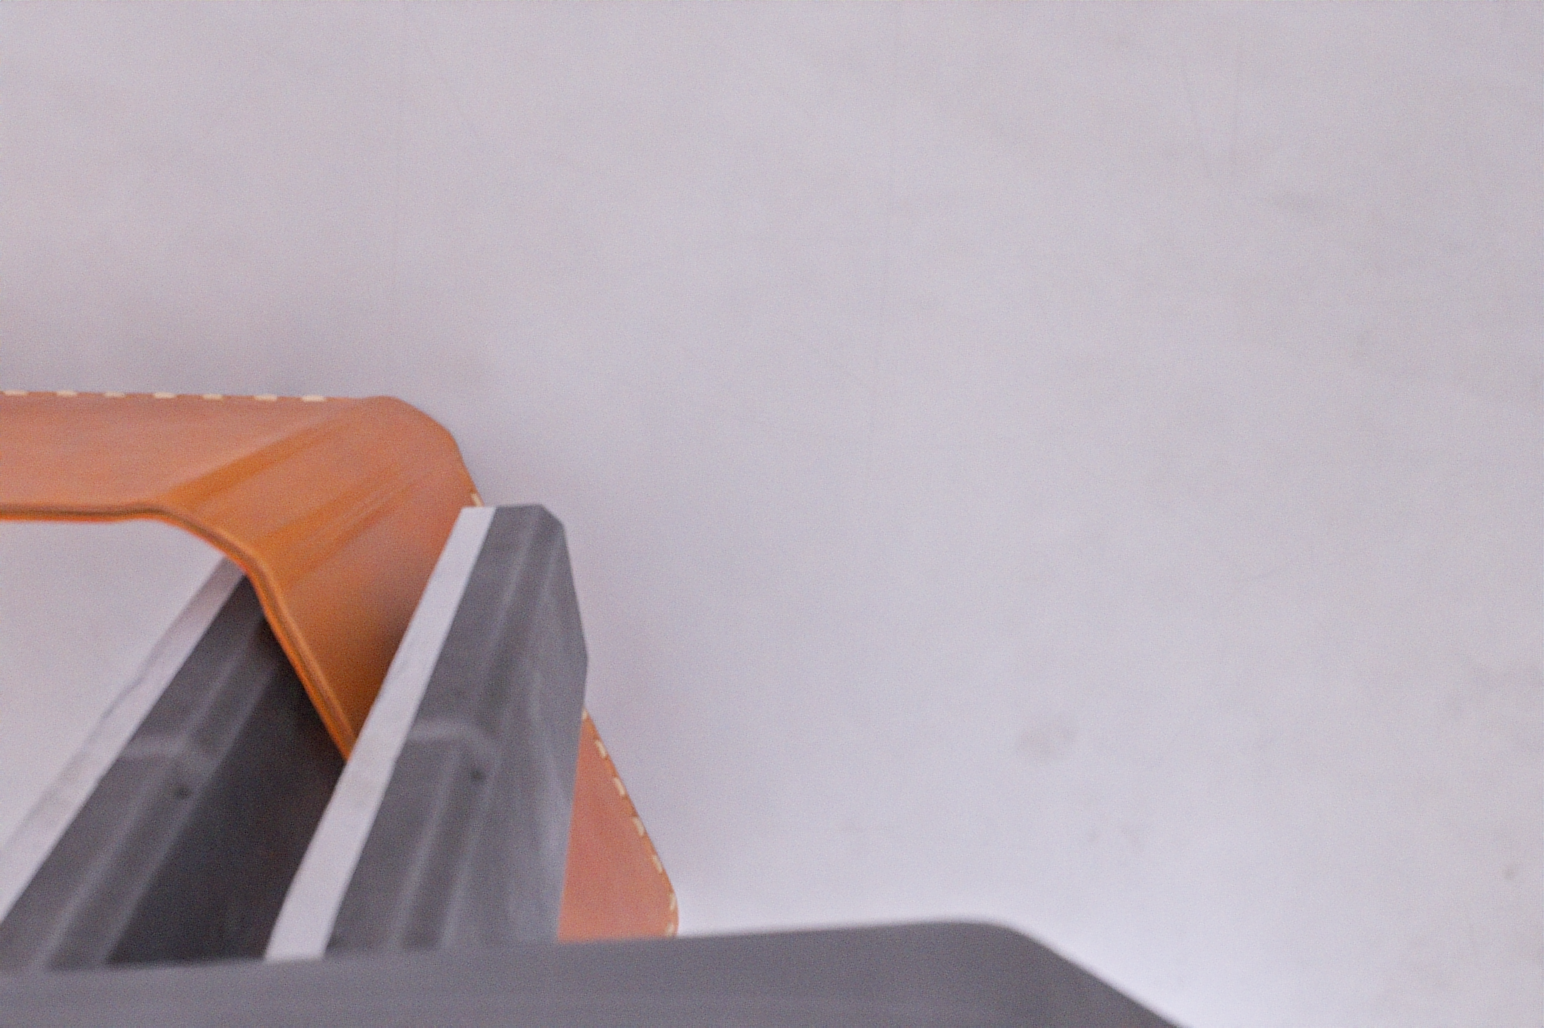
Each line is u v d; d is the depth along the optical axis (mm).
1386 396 147
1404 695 156
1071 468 149
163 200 141
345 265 142
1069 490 149
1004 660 154
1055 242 143
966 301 144
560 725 108
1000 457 148
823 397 147
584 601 152
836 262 143
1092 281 144
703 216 142
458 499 140
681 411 147
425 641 95
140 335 144
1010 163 141
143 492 95
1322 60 139
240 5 136
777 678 154
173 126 139
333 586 103
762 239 142
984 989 52
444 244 142
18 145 139
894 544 151
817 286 144
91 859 76
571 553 150
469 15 137
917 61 138
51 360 144
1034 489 149
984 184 141
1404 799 159
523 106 139
